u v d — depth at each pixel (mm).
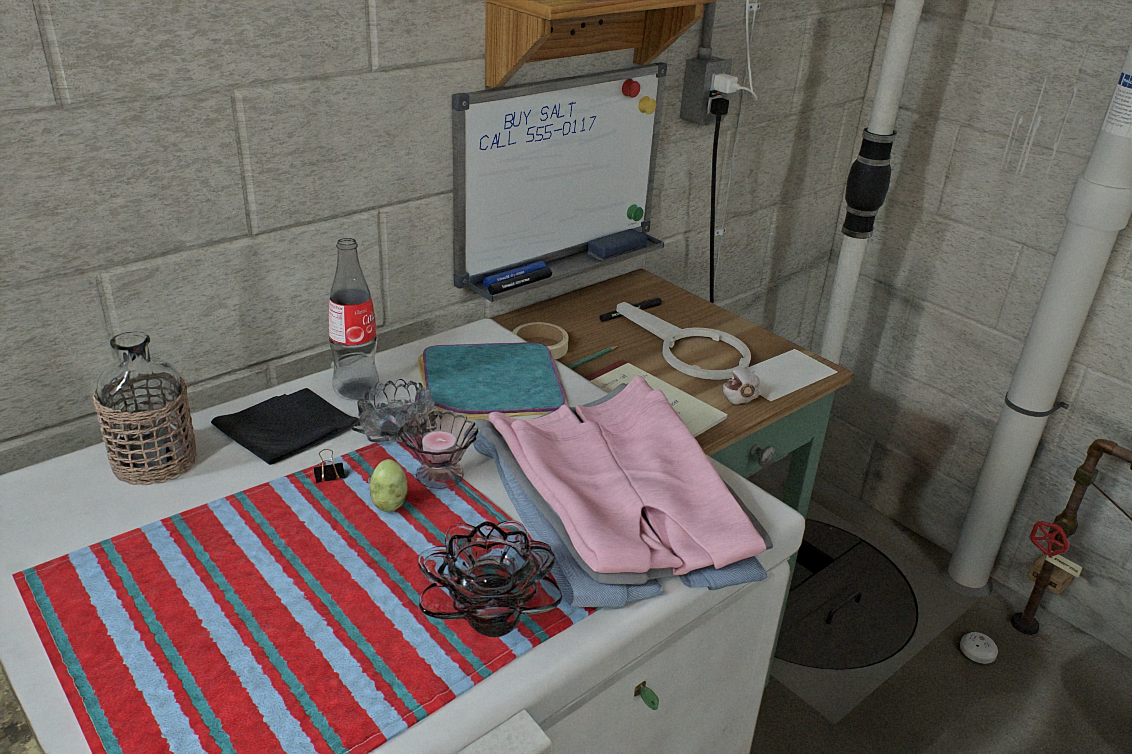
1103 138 1748
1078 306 1880
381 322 1530
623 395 1238
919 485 2382
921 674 2034
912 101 2094
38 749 772
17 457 1235
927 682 2016
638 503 1029
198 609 906
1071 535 2122
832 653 2072
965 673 2044
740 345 1610
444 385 1271
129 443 1035
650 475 1064
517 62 1396
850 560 2333
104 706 808
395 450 1142
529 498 1056
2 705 806
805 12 1916
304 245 1378
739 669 1149
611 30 1569
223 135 1234
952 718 1940
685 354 1603
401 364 1325
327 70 1291
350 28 1288
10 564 951
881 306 2308
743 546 971
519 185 1586
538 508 1041
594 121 1638
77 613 895
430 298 1577
